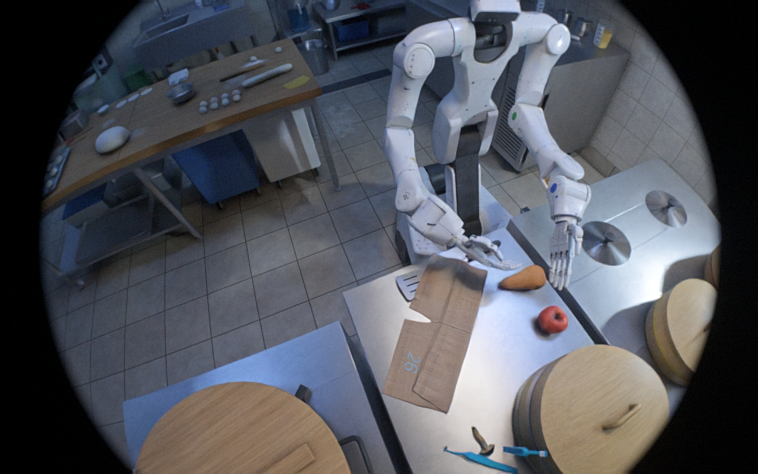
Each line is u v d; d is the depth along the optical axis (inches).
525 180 82.34
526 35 31.22
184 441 23.42
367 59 132.23
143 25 104.80
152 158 56.37
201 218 84.67
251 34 109.70
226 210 85.51
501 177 83.68
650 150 64.94
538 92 36.60
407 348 29.23
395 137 36.75
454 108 39.78
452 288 32.36
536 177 82.68
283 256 74.67
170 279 73.57
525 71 35.95
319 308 66.00
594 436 17.38
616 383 19.05
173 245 79.90
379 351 29.40
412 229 57.80
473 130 44.87
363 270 70.49
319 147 97.99
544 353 27.78
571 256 27.88
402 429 25.33
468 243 27.70
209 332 64.69
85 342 64.70
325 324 63.81
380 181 86.70
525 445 21.77
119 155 52.72
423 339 29.59
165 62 103.77
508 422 24.78
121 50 108.36
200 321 66.35
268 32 131.65
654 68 54.69
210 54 128.60
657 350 25.09
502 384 26.65
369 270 70.35
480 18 28.56
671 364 23.40
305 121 74.08
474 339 29.25
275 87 59.93
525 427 21.59
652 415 17.32
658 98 57.36
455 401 26.25
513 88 67.67
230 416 24.57
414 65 30.92
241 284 71.09
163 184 81.87
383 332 30.43
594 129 77.68
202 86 64.75
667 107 56.05
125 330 66.17
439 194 68.80
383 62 129.13
